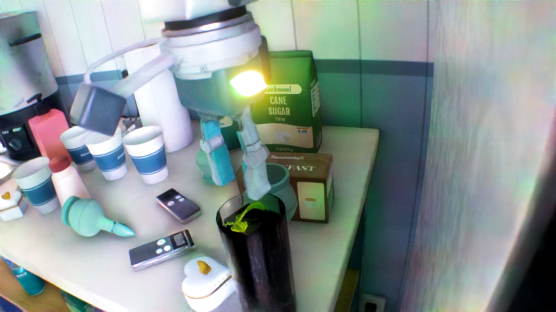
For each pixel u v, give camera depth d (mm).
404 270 911
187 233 485
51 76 833
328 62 700
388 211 833
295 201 390
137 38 840
